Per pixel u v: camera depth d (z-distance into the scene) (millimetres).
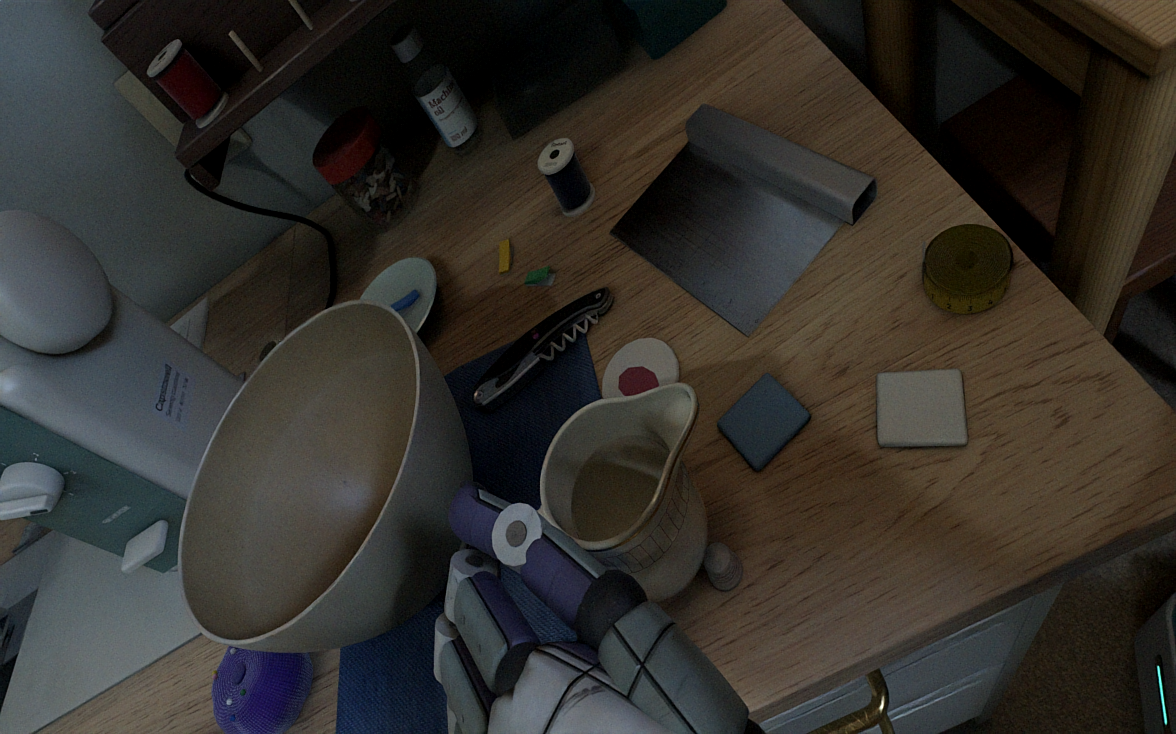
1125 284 594
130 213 696
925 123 900
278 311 672
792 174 412
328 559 423
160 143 656
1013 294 326
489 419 455
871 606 290
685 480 293
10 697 572
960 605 274
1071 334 304
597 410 302
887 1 666
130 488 442
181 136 494
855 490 317
